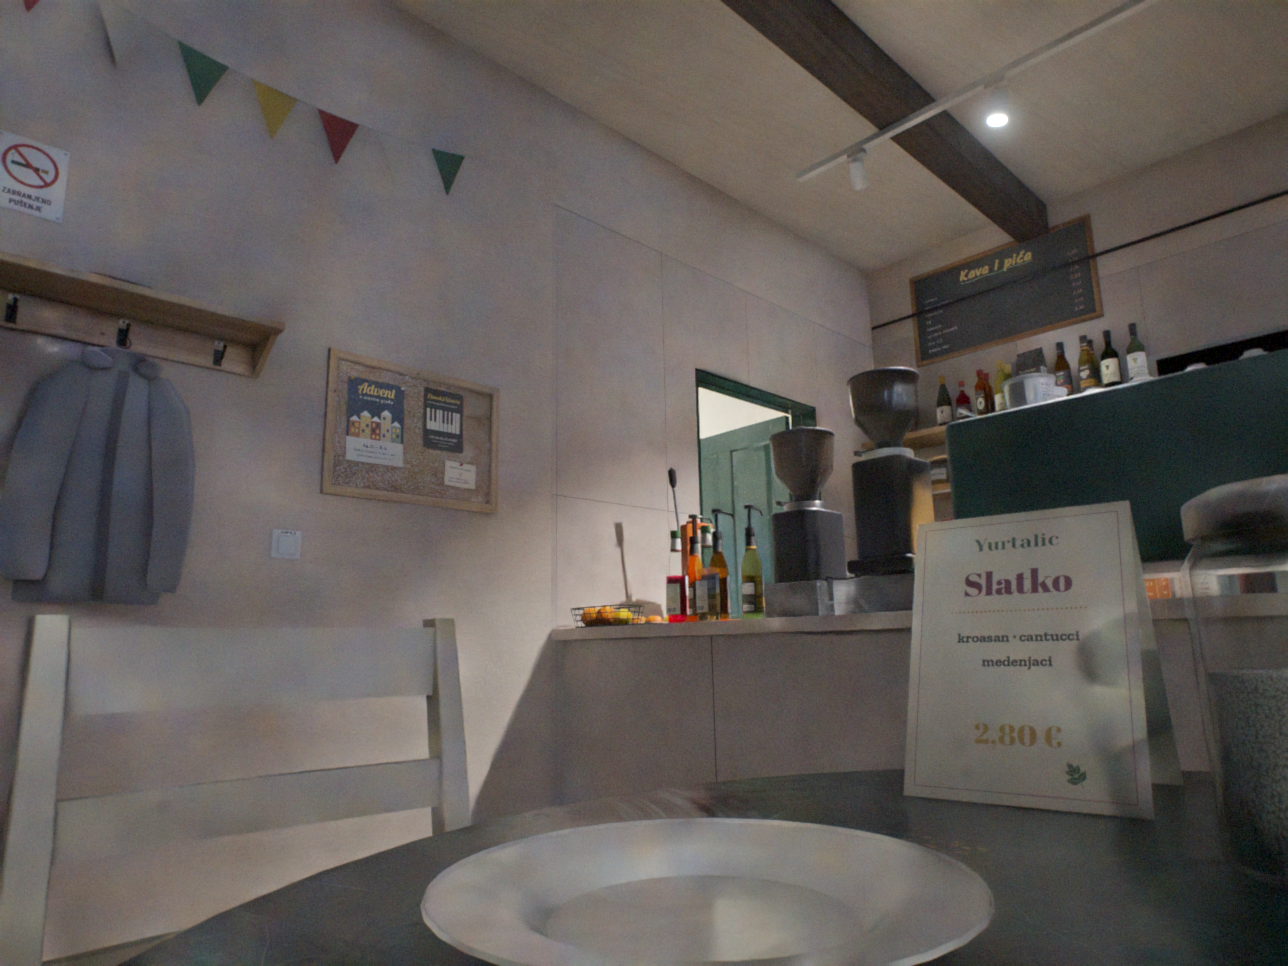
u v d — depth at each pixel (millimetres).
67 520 1934
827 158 3570
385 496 2561
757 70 3268
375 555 2529
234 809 705
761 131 3654
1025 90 3423
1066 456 1794
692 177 3968
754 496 4585
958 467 1969
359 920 227
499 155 3131
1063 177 4072
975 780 380
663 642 2609
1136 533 1677
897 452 2268
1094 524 402
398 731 2494
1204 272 3755
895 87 3193
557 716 2918
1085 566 395
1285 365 1533
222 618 2198
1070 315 4152
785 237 4477
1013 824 329
